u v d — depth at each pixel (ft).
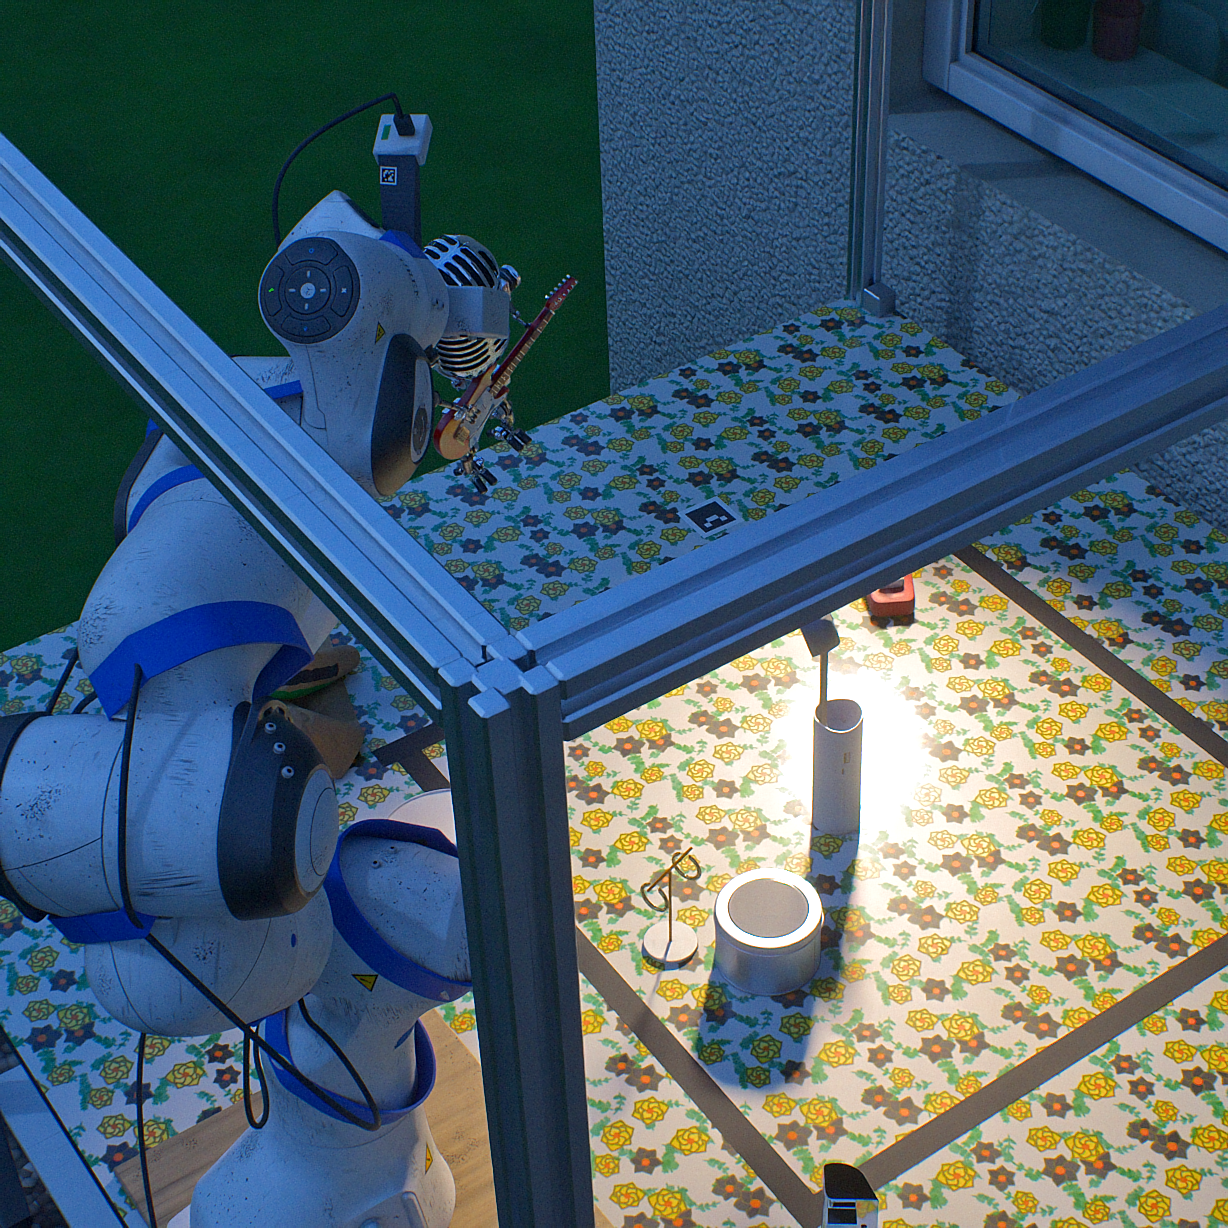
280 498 2.775
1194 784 7.149
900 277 9.560
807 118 9.663
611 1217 6.025
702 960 6.674
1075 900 6.804
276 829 4.125
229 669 4.295
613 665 2.555
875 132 8.763
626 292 11.523
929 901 6.818
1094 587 7.868
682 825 7.082
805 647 7.681
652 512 8.250
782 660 7.636
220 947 4.394
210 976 4.382
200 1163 6.148
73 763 4.192
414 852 5.237
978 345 9.302
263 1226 5.676
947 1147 6.159
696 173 10.549
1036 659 7.603
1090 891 6.829
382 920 5.122
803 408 8.698
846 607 7.828
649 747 7.345
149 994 4.367
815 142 9.683
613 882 6.913
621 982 6.620
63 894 4.244
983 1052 6.393
